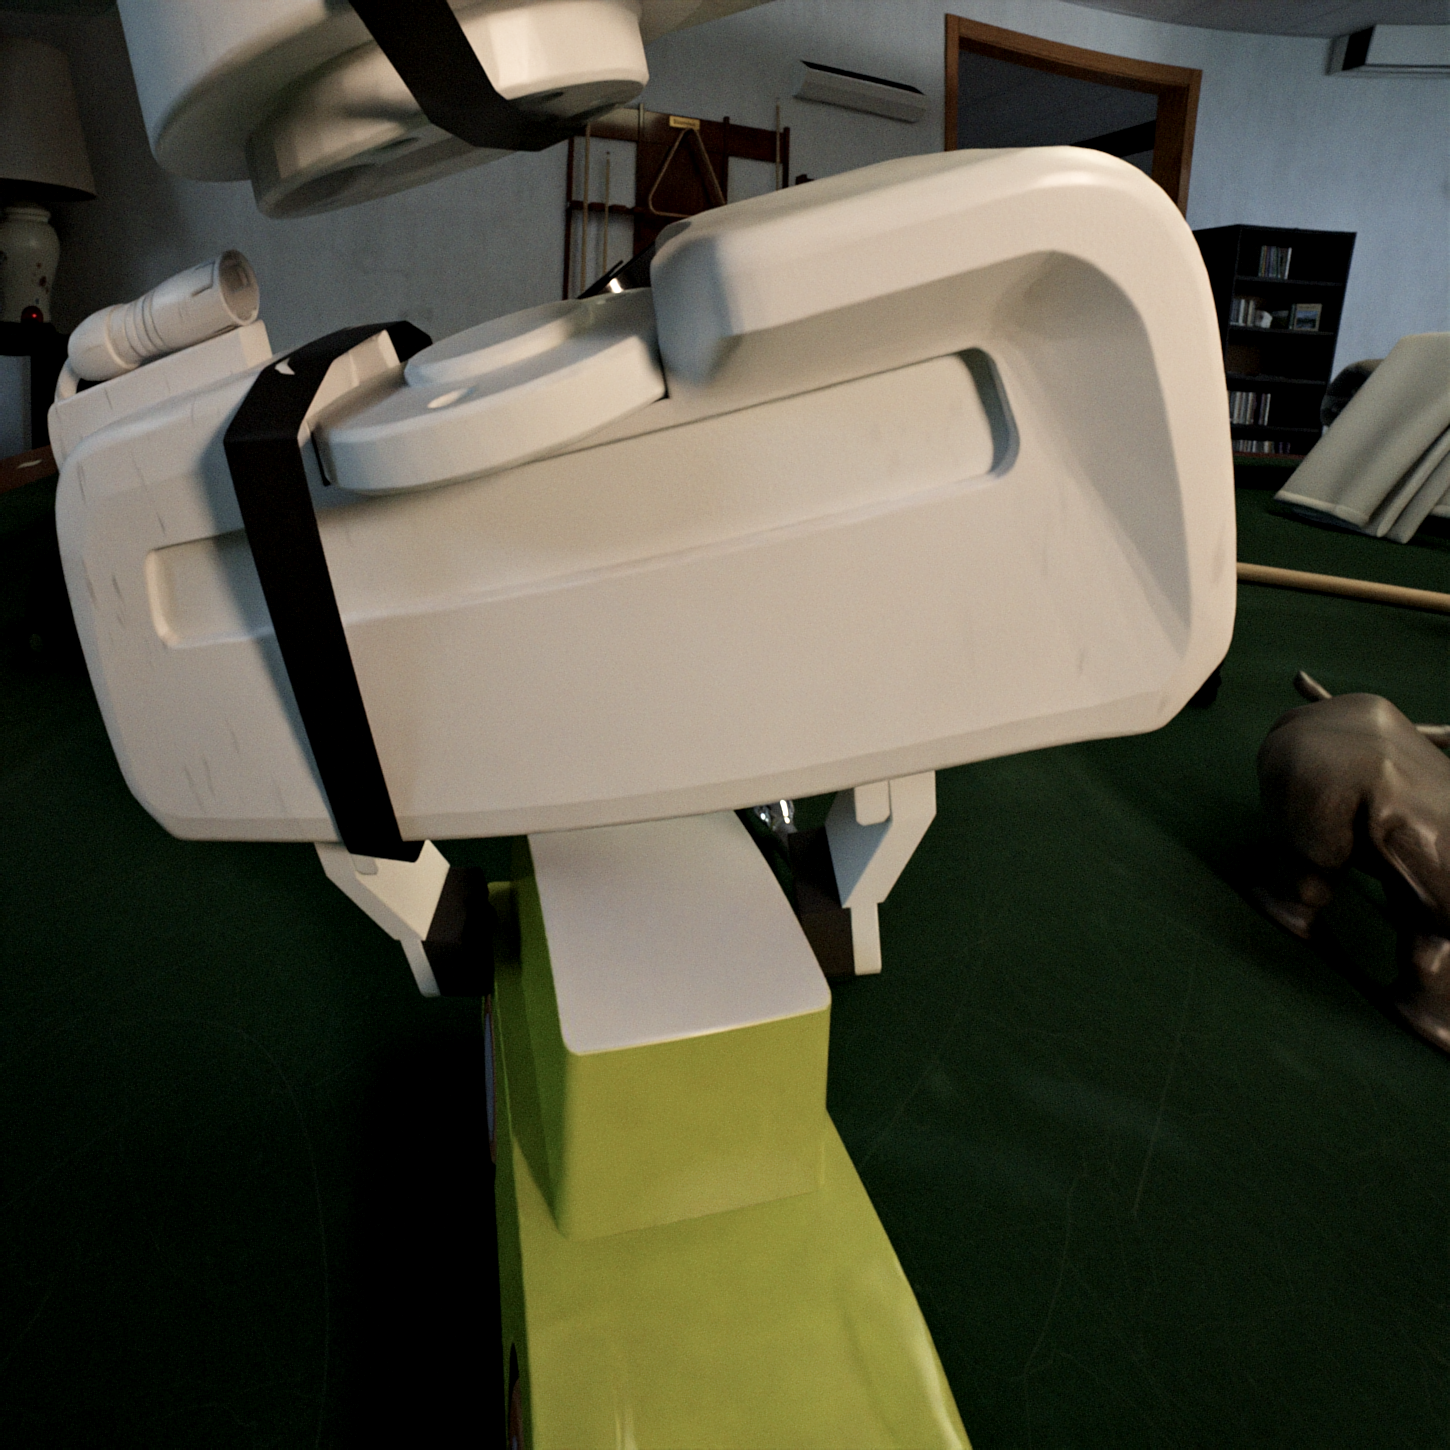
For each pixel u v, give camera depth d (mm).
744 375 81
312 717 105
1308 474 824
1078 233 66
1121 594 79
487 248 2429
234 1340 109
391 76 72
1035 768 278
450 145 118
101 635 117
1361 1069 171
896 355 80
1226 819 251
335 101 73
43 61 1840
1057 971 182
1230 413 2745
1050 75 3391
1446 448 734
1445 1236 145
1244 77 2829
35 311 1783
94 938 175
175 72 67
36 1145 132
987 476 82
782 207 81
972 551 83
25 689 290
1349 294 2998
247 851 217
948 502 82
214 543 110
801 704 92
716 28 2476
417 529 101
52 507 420
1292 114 2877
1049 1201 134
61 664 312
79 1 135
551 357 88
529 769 103
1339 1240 140
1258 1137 152
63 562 116
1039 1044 162
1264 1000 182
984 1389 111
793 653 91
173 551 112
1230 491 72
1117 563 78
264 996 166
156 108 72
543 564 98
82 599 116
